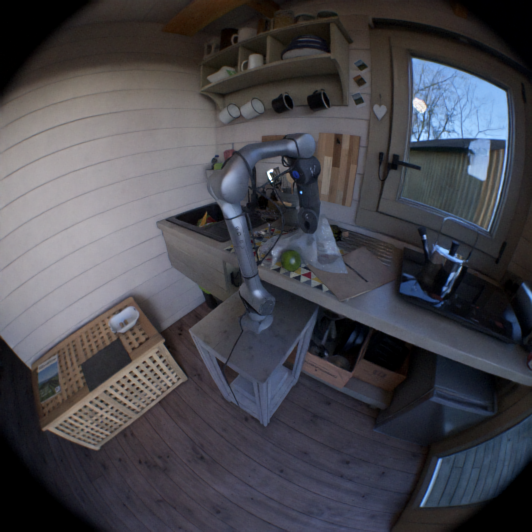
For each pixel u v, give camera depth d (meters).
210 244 0.835
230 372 1.183
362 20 0.327
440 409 0.442
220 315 0.652
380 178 0.770
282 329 0.611
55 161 0.429
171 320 1.481
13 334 0.315
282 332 0.601
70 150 0.479
